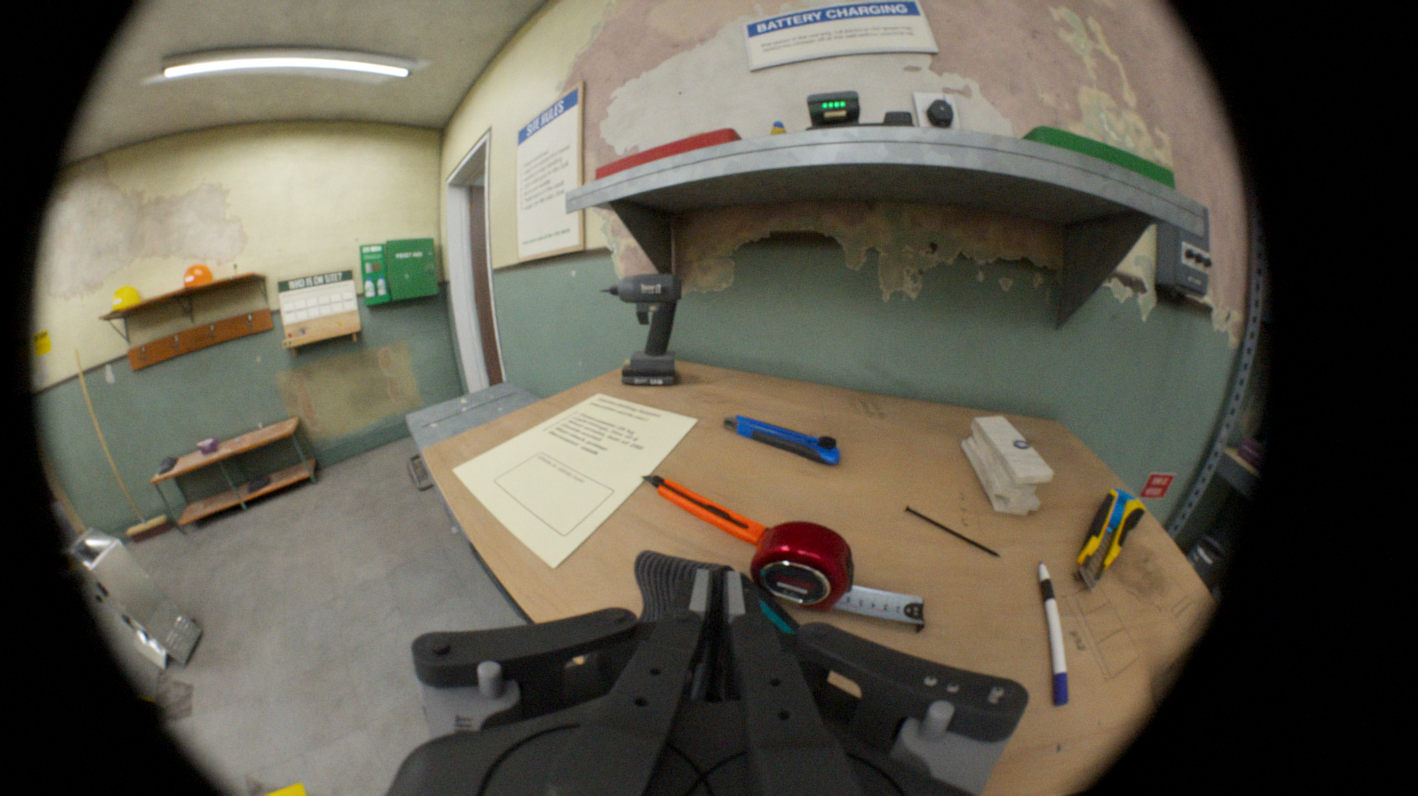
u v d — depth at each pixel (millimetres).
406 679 312
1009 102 147
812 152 240
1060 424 188
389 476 1266
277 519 590
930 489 204
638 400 501
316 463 1092
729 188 429
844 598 126
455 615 610
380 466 1335
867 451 297
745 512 237
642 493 273
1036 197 140
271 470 782
